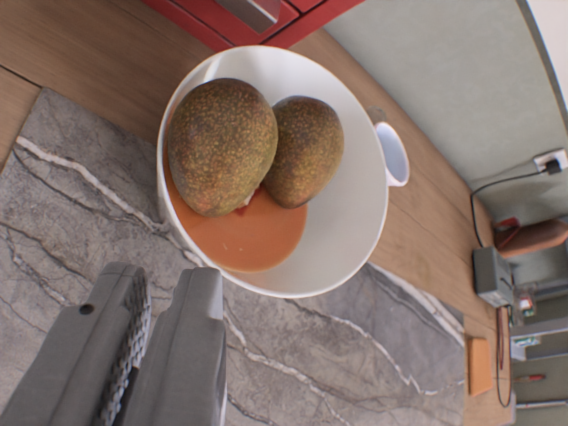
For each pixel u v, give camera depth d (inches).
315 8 13.86
